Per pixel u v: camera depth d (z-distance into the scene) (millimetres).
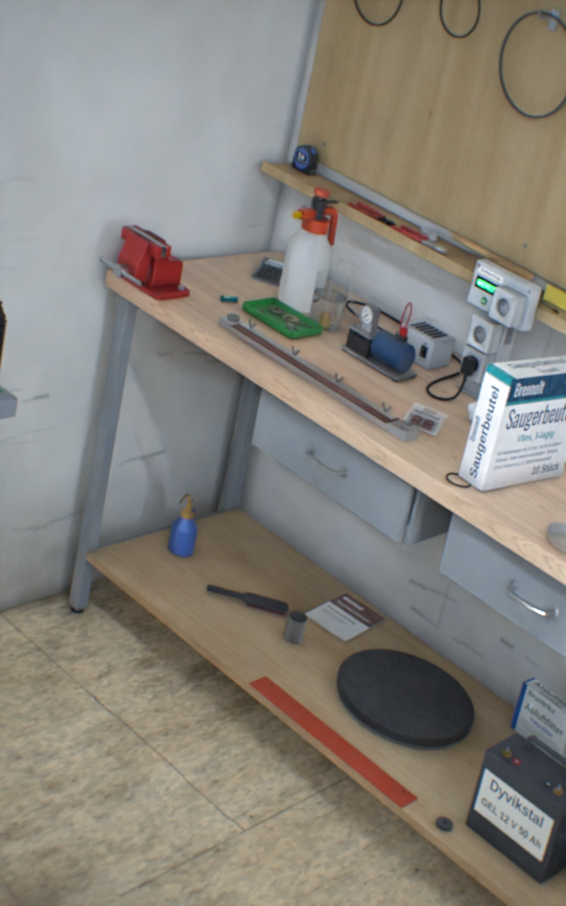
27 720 3892
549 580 3264
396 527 3530
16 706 3931
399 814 3641
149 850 3579
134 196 4076
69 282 4015
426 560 4337
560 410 3483
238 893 3528
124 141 3973
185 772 3870
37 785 3681
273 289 4237
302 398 3634
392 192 4222
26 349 3990
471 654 4273
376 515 3566
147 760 3873
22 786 3664
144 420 4450
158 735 3976
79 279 4039
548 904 3462
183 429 4601
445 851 3560
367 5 4195
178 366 4474
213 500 4848
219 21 4069
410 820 3620
